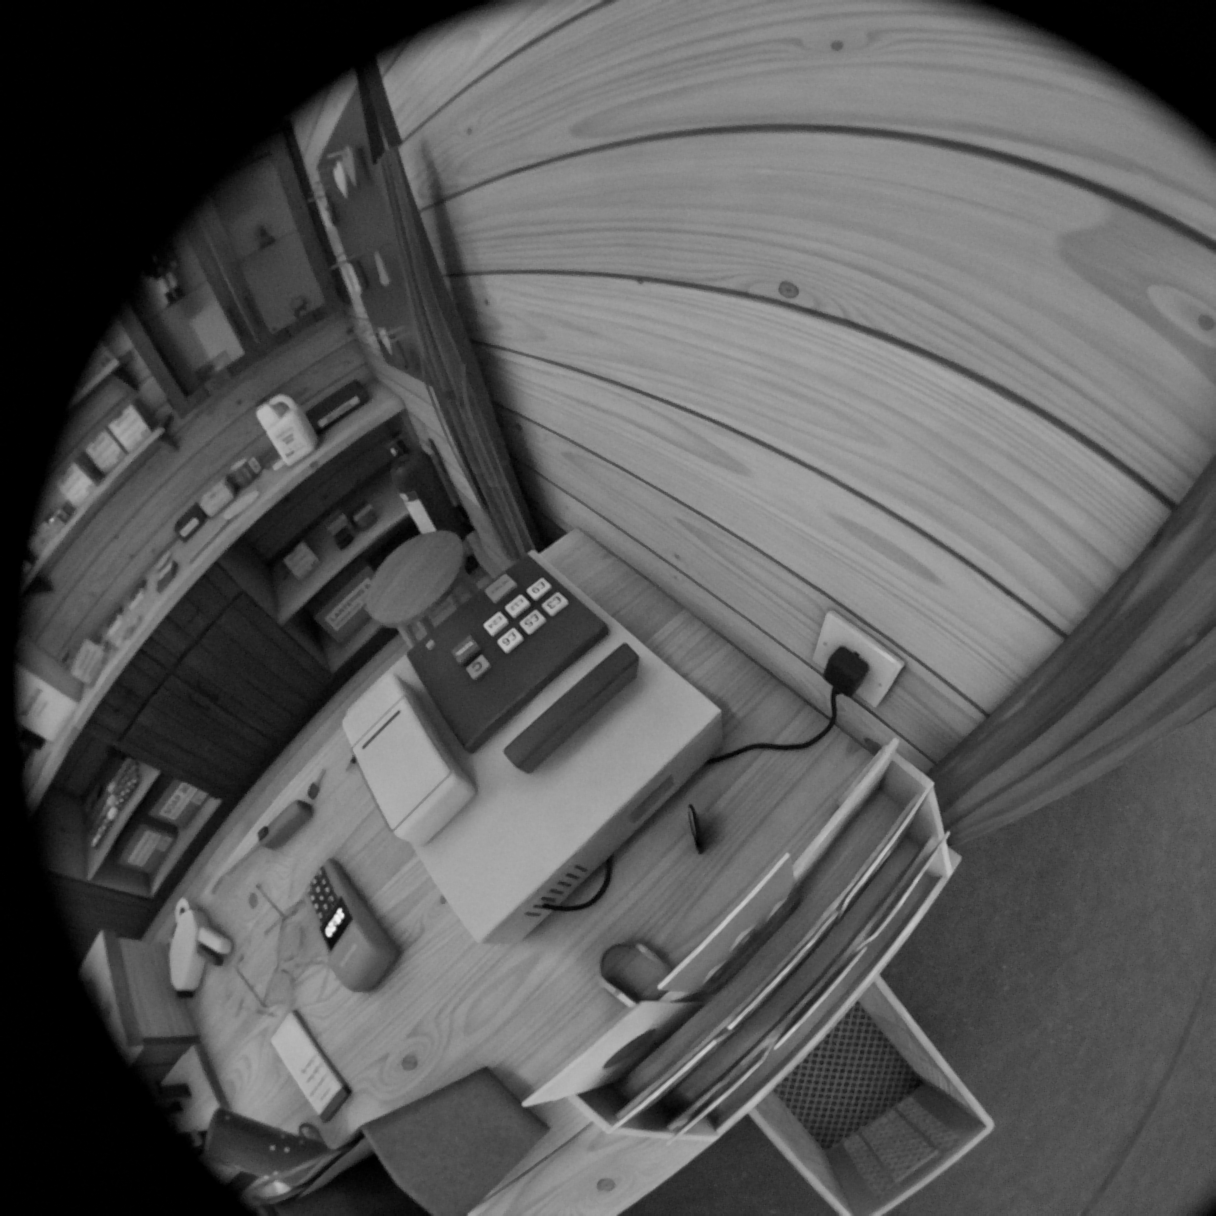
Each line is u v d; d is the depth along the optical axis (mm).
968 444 223
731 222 198
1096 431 161
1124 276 98
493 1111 282
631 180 200
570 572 675
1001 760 337
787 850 489
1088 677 228
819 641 457
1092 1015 995
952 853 484
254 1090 239
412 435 1219
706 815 507
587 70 124
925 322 185
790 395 285
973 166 102
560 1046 368
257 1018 300
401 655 1642
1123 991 1018
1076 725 256
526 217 275
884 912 379
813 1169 629
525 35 99
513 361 491
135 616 663
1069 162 75
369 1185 171
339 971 331
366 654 1598
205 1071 214
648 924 445
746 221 193
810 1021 388
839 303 208
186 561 768
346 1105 275
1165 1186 525
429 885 444
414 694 443
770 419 314
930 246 149
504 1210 244
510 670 455
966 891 1262
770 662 581
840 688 439
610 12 80
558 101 153
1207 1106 666
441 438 1012
